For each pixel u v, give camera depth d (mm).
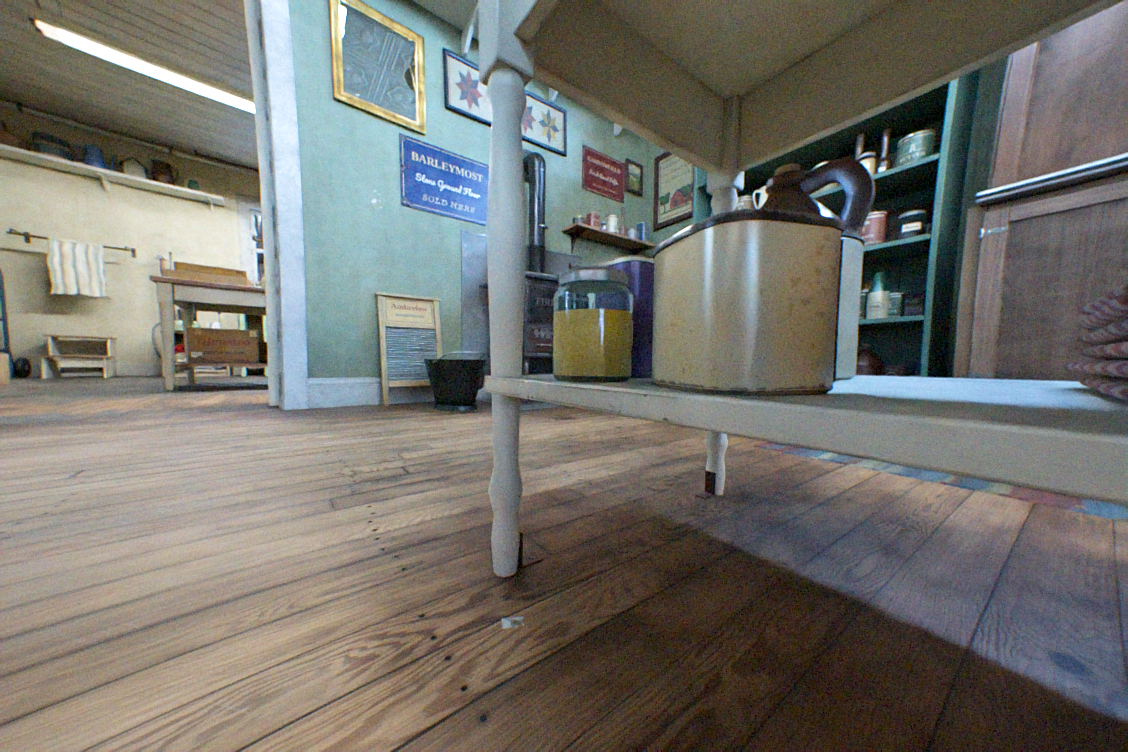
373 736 268
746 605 405
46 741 284
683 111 625
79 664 344
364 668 322
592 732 269
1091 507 722
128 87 3707
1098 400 226
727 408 208
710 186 714
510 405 439
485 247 2414
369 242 2022
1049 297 1262
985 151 1797
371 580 443
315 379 1896
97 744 277
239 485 769
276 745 265
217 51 3196
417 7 2133
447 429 1365
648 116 576
